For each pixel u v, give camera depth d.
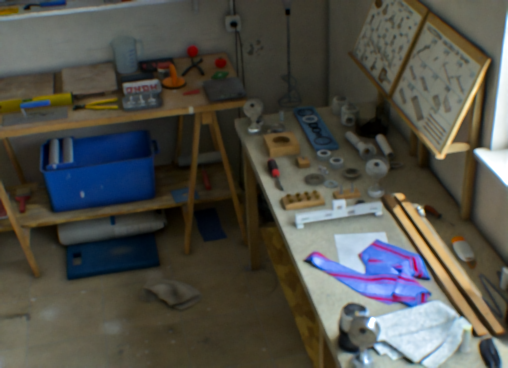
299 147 3.184
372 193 2.889
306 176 3.019
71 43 3.946
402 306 2.376
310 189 2.963
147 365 3.348
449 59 2.616
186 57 4.070
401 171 3.041
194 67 3.953
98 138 4.039
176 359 3.370
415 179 2.986
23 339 3.525
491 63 2.446
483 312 2.305
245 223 4.216
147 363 3.356
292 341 3.428
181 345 3.441
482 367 2.147
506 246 2.522
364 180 2.999
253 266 3.852
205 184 4.014
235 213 4.303
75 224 4.072
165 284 3.720
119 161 3.803
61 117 3.543
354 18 3.710
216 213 4.311
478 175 2.648
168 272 3.887
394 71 2.951
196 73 3.888
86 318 3.625
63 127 3.500
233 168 4.472
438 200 2.856
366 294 2.428
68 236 4.057
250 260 3.839
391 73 2.970
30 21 3.854
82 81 3.803
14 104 3.609
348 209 2.764
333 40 4.103
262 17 4.066
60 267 3.966
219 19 4.028
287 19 4.007
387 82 2.986
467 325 2.173
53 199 3.851
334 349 2.236
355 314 2.171
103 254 3.980
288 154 3.190
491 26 2.412
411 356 2.173
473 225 2.714
